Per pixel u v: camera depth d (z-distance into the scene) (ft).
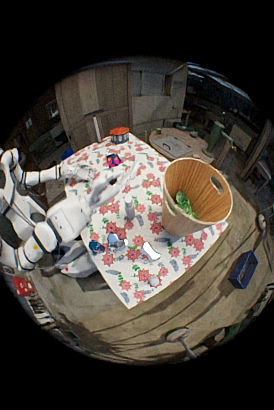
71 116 2.403
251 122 4.420
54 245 0.745
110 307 3.199
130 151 2.745
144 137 5.977
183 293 3.505
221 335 1.545
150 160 2.592
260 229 4.364
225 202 1.155
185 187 1.701
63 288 3.291
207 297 3.292
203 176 1.413
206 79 3.636
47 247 0.714
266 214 4.979
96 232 1.865
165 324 2.823
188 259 1.691
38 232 0.666
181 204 1.754
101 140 3.004
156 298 3.458
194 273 3.856
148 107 4.169
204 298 3.290
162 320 2.943
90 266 2.848
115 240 1.735
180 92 3.704
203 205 1.667
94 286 3.572
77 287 3.447
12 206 0.657
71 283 3.486
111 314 3.033
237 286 3.007
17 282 1.534
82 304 3.087
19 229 0.845
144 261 1.627
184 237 1.850
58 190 5.466
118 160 2.581
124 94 2.802
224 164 6.686
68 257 2.555
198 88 6.234
